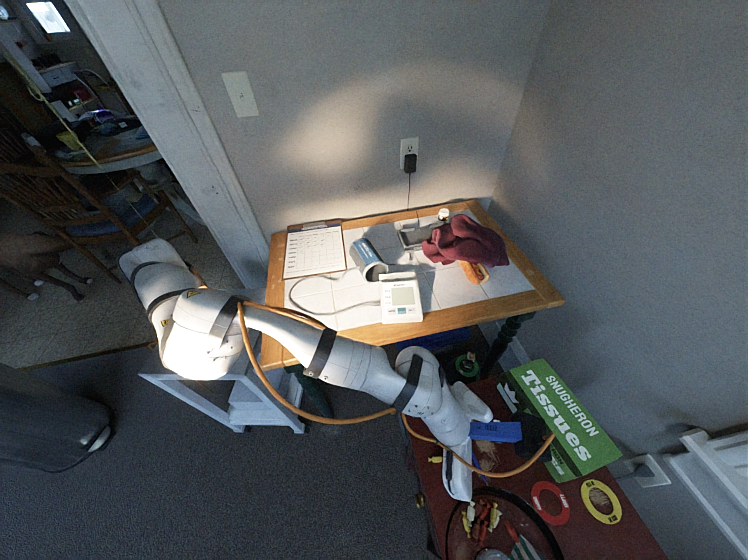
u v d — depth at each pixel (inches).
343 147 37.63
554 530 20.42
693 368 24.20
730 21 18.39
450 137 39.87
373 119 35.87
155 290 16.95
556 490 21.90
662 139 23.26
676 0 20.78
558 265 37.17
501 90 36.69
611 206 28.59
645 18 22.83
